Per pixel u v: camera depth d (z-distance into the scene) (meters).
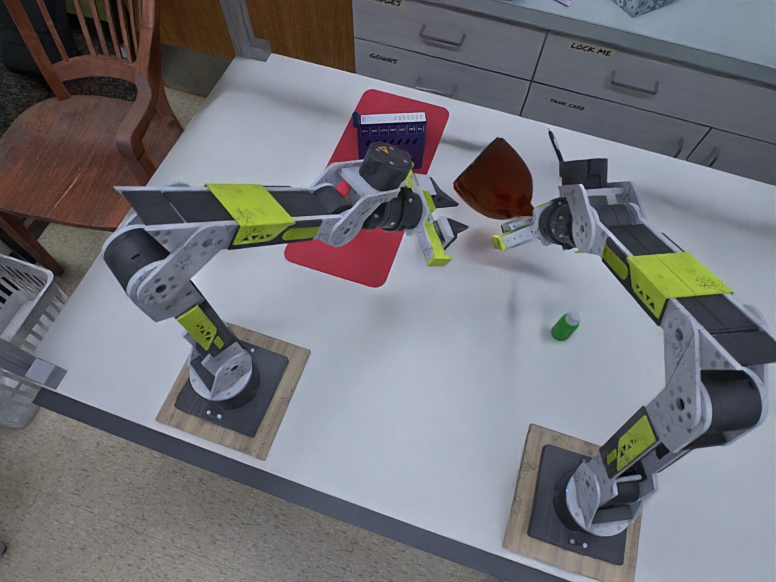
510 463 0.809
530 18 1.014
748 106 1.051
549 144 1.104
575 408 0.850
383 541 1.387
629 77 1.083
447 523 0.768
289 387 0.840
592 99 1.161
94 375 0.854
